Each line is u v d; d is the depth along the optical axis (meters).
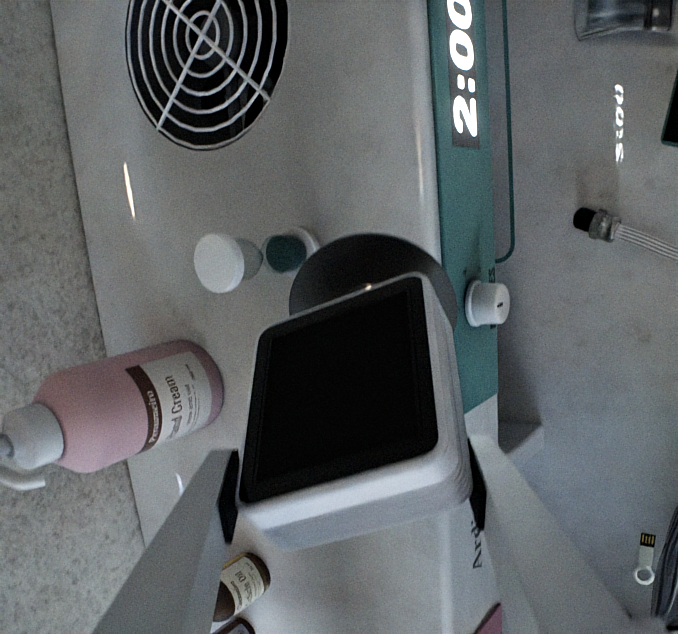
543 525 0.180
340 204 0.355
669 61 0.436
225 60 0.363
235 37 0.369
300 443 0.213
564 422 0.562
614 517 0.566
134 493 0.528
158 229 0.426
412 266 0.276
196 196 0.402
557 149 0.494
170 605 0.157
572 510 0.583
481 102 0.362
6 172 0.414
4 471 0.313
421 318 0.224
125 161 0.423
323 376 0.228
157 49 0.415
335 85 0.334
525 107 0.495
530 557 0.168
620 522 0.564
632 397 0.526
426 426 0.196
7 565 0.448
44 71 0.424
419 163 0.326
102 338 0.494
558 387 0.555
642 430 0.530
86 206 0.454
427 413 0.199
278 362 0.242
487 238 0.386
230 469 0.214
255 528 0.468
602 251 0.502
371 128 0.332
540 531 0.178
